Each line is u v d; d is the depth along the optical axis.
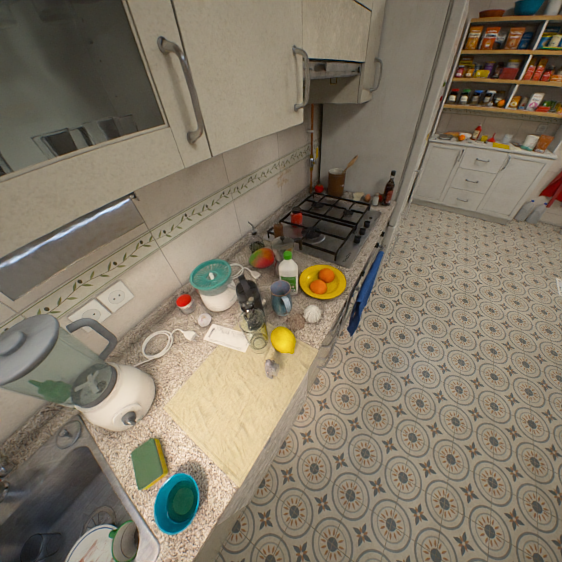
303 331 0.737
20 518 0.437
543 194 2.405
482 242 2.362
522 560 0.769
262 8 0.371
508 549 0.801
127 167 0.300
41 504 0.474
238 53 0.372
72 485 0.536
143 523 0.412
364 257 0.984
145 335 0.770
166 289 0.812
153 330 0.784
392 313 1.787
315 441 1.204
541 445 1.050
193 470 0.482
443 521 0.904
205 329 0.772
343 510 0.978
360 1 0.640
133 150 0.298
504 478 0.980
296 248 1.060
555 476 0.948
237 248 1.067
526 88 1.959
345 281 0.863
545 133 2.079
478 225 2.611
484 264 2.106
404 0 0.773
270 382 0.622
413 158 1.151
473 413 1.212
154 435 0.539
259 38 0.394
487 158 2.269
